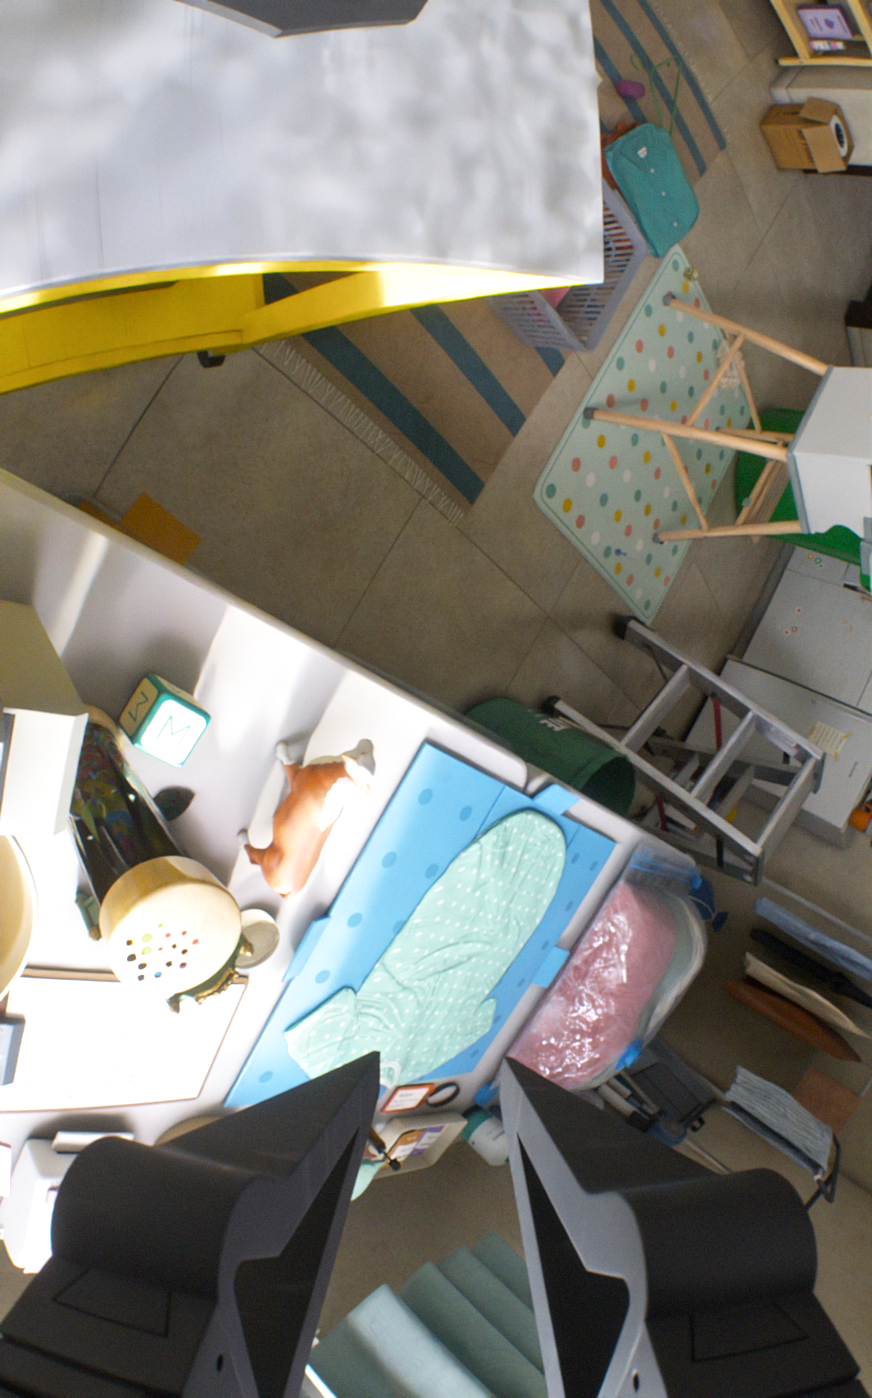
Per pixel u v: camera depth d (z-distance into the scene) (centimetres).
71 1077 43.0
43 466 78.7
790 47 122.3
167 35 12.3
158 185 17.4
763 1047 260.1
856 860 259.5
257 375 95.2
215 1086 56.3
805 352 220.5
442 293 41.7
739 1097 134.9
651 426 144.8
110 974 42.6
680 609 230.2
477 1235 107.4
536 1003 101.4
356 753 42.8
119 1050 45.6
